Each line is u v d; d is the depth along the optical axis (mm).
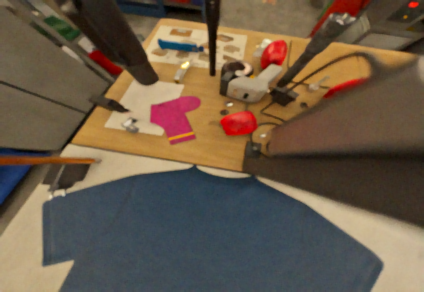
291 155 101
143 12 1809
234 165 270
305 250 219
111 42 206
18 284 194
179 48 374
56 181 204
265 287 200
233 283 200
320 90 351
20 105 802
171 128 291
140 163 264
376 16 1250
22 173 966
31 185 1023
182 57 375
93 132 284
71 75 1006
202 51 376
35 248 210
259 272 206
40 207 230
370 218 244
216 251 214
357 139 51
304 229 230
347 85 278
